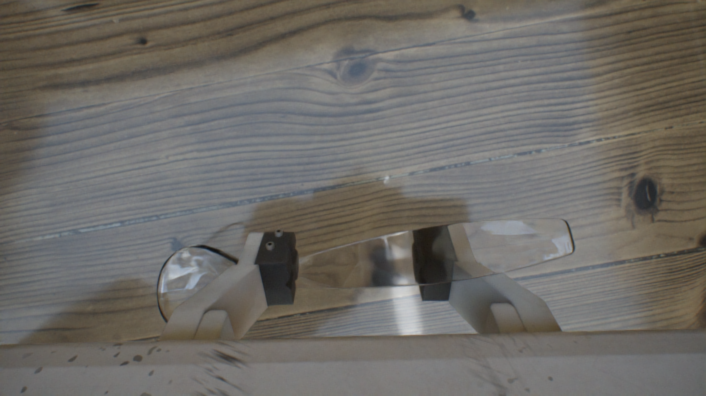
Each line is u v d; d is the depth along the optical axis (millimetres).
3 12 199
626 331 72
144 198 204
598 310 202
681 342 69
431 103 196
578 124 195
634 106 193
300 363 67
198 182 203
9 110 203
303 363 67
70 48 199
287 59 196
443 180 199
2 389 65
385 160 199
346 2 193
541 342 70
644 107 193
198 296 92
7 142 204
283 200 202
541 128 195
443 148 198
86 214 206
